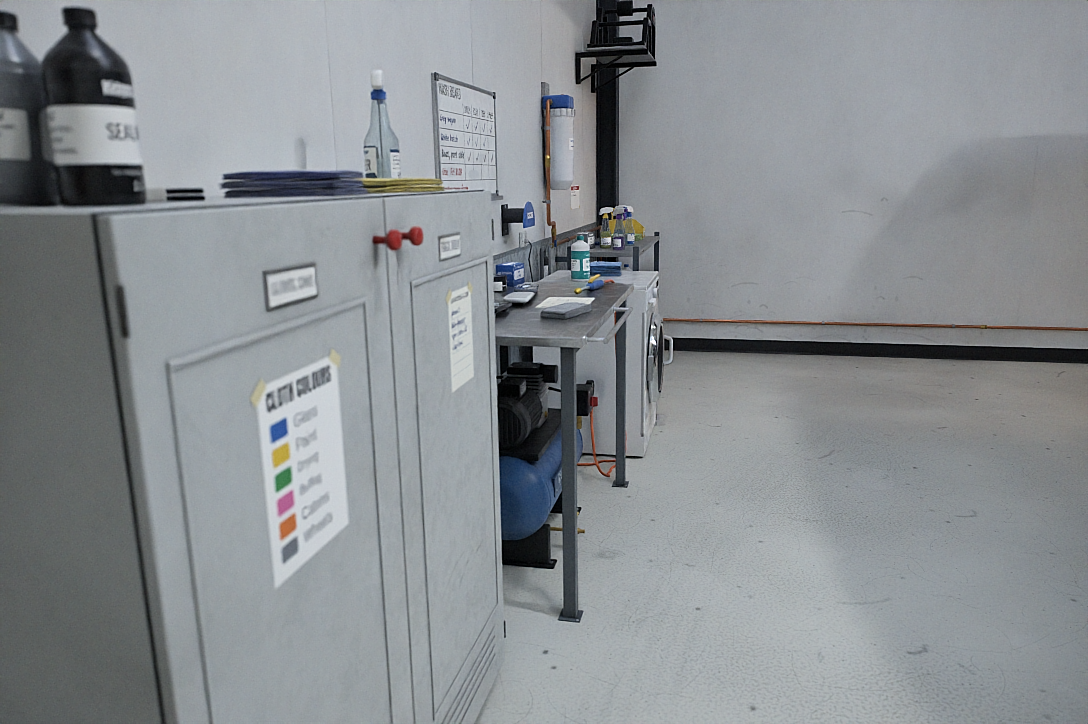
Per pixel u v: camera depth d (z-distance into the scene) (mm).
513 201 3843
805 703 2105
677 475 3722
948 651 2324
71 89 889
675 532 3127
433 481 1619
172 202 1076
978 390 5085
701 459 3927
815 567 2832
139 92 1424
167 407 844
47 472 840
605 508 3364
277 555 1061
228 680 966
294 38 1912
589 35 5610
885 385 5239
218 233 917
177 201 1132
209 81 1611
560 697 2145
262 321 1009
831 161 5835
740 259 6128
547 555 2850
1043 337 5779
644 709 2092
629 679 2217
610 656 2325
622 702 2121
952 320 5889
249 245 977
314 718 1175
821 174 5870
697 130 5993
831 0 5609
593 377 3899
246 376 980
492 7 3415
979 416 4546
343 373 1226
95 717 901
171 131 1508
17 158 931
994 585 2690
